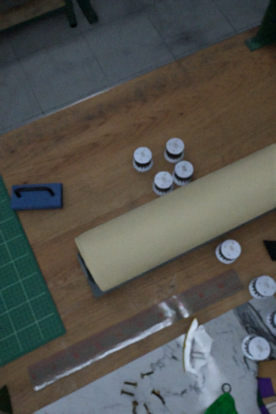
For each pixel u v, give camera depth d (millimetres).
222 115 941
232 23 2094
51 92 1983
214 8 2132
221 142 916
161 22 2111
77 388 751
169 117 943
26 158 919
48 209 874
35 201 857
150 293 806
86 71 2020
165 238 658
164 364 758
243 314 785
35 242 850
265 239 836
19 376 761
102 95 970
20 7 1945
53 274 825
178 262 825
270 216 852
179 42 2063
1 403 743
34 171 907
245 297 797
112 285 672
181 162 854
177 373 752
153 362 760
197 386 744
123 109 955
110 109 956
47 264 833
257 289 759
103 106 960
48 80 2008
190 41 2063
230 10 2124
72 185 892
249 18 2102
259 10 2118
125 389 746
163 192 863
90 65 2031
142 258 657
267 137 917
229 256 782
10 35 2115
